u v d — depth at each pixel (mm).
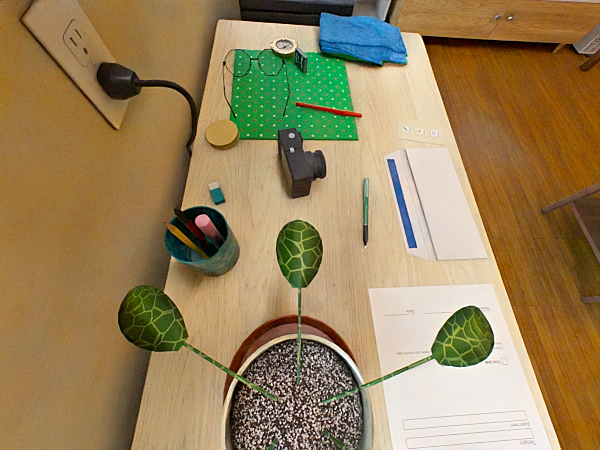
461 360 227
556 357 1078
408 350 370
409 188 487
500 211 1355
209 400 329
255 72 581
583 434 974
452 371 363
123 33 310
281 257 231
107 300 287
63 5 222
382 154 516
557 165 1515
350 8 667
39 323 209
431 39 1945
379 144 527
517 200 1392
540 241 1298
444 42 1940
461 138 1550
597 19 1722
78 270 247
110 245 290
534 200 1400
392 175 496
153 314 229
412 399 346
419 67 638
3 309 183
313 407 238
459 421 340
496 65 1869
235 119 520
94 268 267
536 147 1563
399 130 546
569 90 1808
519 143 1567
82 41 241
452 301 404
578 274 1239
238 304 379
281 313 378
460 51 1908
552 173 1488
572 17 1706
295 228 251
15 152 189
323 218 448
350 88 589
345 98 568
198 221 295
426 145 535
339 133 525
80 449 255
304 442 227
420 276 417
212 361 219
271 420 232
